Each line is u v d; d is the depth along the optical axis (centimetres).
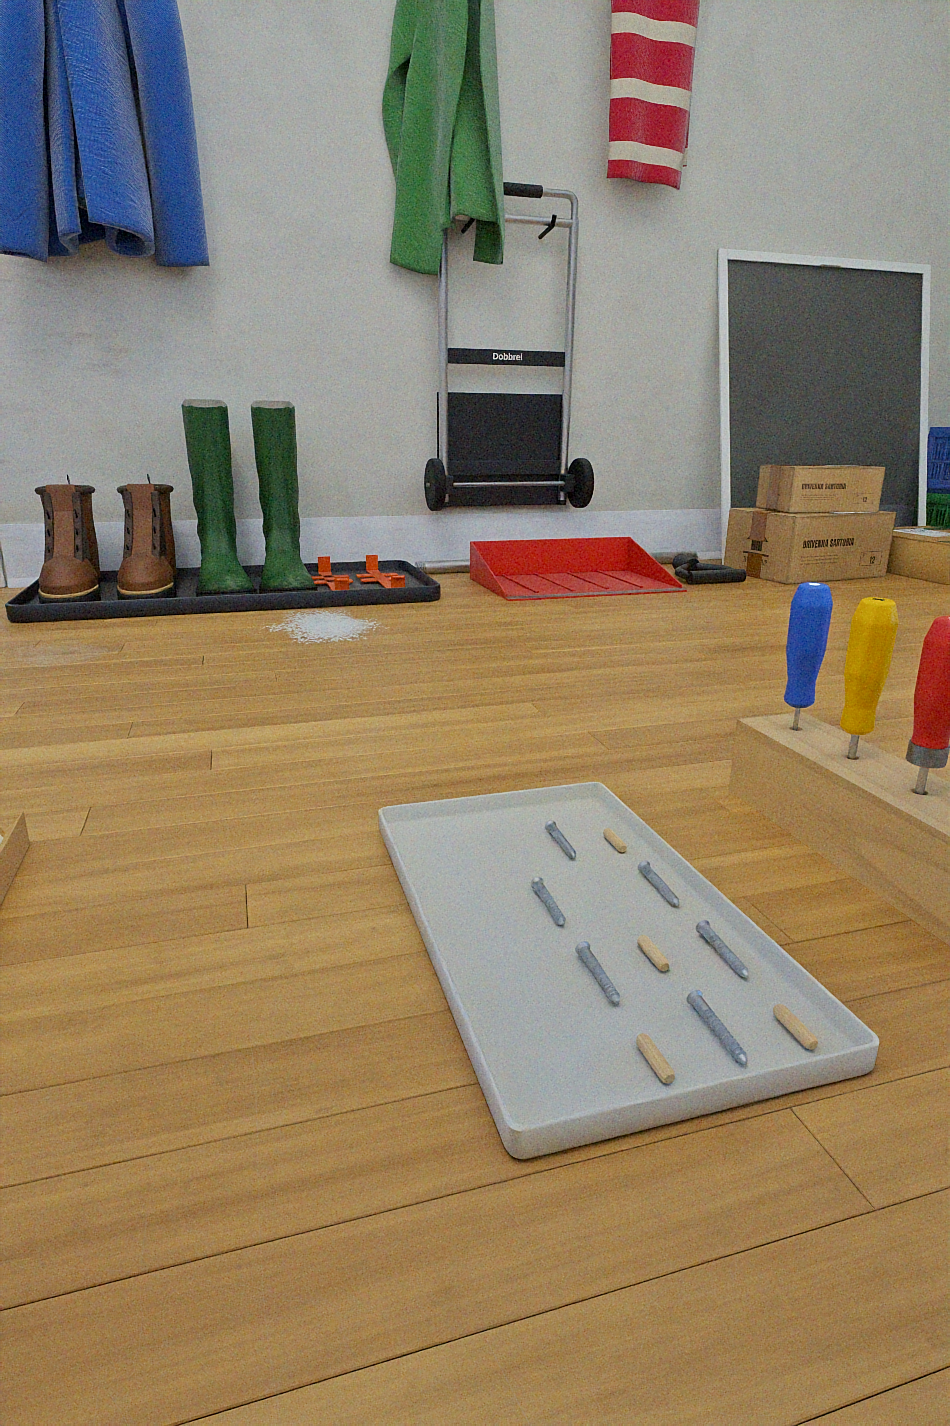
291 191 164.3
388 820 66.1
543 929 52.4
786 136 188.7
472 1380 27.6
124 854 62.2
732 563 194.2
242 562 183.2
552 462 192.6
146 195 145.2
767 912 54.9
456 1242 32.3
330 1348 28.5
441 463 179.1
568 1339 28.8
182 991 46.8
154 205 150.2
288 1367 27.9
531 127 173.0
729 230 191.9
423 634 132.1
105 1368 27.9
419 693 101.6
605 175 180.2
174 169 145.1
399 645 125.0
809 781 63.0
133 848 63.1
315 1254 31.8
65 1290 30.4
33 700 98.2
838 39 185.1
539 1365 28.0
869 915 54.6
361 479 186.2
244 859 61.5
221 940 51.6
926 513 221.4
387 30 160.2
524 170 175.2
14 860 59.2
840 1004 43.0
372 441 184.2
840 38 185.2
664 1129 37.6
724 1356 28.3
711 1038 42.9
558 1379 27.6
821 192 195.3
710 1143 36.9
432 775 77.0
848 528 180.5
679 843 64.2
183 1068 41.1
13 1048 42.4
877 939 52.0
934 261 209.5
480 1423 26.4
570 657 118.6
